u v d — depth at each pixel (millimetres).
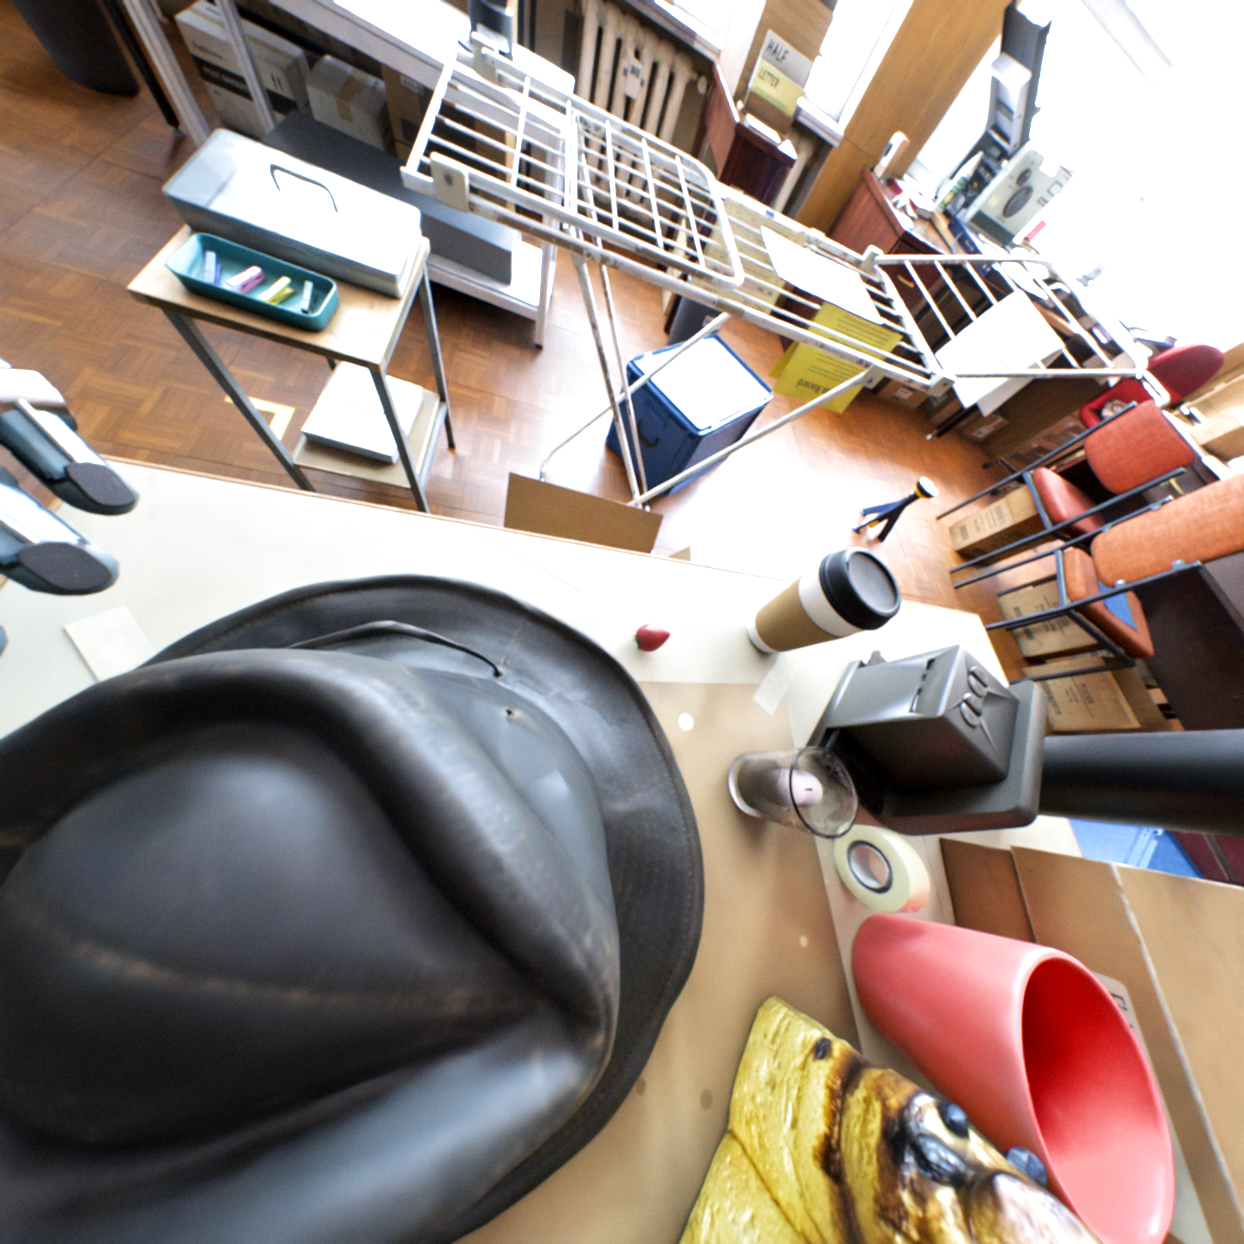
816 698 314
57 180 1066
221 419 971
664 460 1292
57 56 1168
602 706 236
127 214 1101
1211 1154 166
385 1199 61
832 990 229
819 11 1173
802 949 232
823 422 2100
